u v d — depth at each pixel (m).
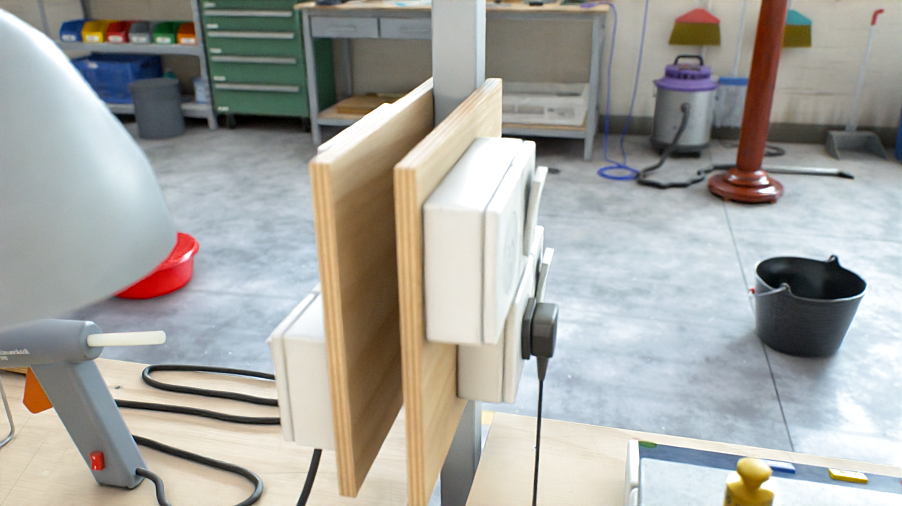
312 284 2.831
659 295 2.720
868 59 4.335
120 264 0.335
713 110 4.559
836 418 2.030
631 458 0.605
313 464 0.591
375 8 4.197
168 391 0.812
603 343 2.408
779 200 3.654
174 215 3.537
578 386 2.183
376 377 0.506
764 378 2.213
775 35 3.370
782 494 0.493
